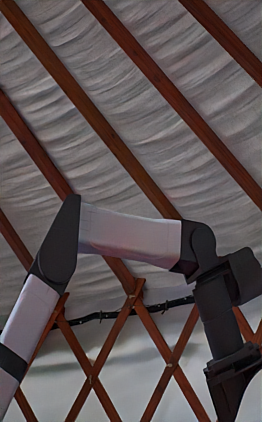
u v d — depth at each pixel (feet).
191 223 5.456
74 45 10.794
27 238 13.470
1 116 11.828
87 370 13.546
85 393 13.427
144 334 13.258
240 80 10.197
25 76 11.432
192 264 5.447
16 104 11.838
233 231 11.913
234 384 5.413
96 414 13.456
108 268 13.357
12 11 10.667
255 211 11.542
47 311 5.130
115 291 13.651
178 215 12.088
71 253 5.180
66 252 5.174
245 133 10.729
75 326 14.000
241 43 9.761
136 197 12.185
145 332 13.256
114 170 11.998
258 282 5.511
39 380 14.093
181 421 12.558
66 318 14.114
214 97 10.557
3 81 11.642
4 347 5.032
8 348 5.036
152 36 10.307
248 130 10.674
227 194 11.513
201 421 12.164
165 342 12.838
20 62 11.303
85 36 10.626
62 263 5.153
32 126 11.991
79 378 13.748
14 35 11.076
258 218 11.614
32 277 5.136
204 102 10.680
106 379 13.490
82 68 11.000
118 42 10.358
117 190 12.203
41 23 10.780
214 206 11.756
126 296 13.609
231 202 11.588
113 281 13.526
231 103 10.489
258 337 11.684
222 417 5.418
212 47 10.051
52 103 11.586
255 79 9.893
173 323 12.990
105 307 13.788
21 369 5.031
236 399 5.415
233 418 5.414
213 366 5.370
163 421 12.746
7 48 11.240
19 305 5.108
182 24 9.997
